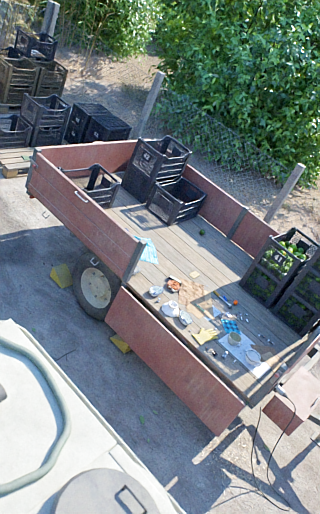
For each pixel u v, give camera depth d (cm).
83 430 203.1
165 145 513.5
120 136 682.9
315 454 408.4
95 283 423.2
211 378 336.6
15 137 589.9
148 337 366.6
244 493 351.8
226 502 340.5
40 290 438.6
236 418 406.4
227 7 839.2
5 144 599.1
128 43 1077.4
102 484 180.3
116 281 398.7
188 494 334.2
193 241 471.0
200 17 856.4
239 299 420.9
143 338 370.1
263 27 931.4
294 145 899.1
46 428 197.4
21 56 712.4
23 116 613.0
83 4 1093.6
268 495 358.3
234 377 339.9
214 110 818.0
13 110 718.8
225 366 345.4
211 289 416.6
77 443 197.3
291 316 414.7
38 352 226.6
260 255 416.5
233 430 394.9
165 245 445.2
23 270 451.3
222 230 506.6
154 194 476.1
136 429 360.0
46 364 222.9
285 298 410.5
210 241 484.1
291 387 346.8
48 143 639.5
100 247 386.5
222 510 334.4
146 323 365.0
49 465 181.9
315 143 866.6
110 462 196.8
